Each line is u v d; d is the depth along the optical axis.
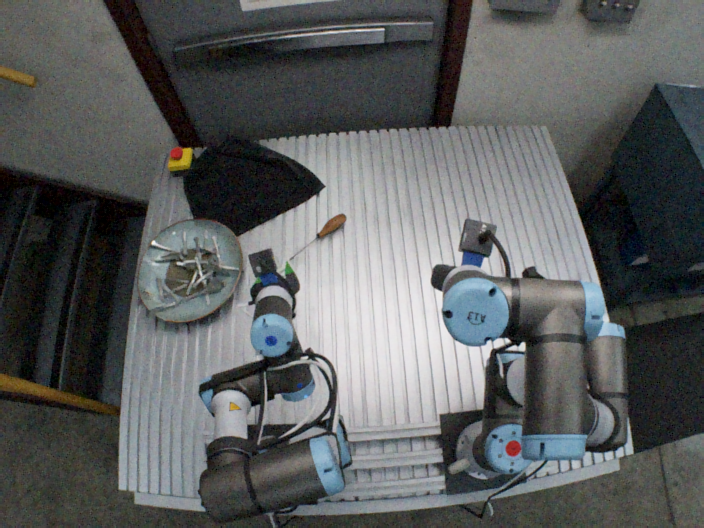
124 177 1.661
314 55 1.274
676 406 1.559
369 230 1.109
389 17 1.153
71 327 1.480
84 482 1.516
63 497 1.481
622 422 0.454
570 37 1.131
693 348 1.670
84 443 1.597
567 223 1.099
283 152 1.237
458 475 0.808
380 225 1.115
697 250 1.101
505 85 1.340
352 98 1.461
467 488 0.794
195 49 1.155
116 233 1.859
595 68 1.240
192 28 1.120
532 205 1.127
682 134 1.084
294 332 0.638
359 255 1.079
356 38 1.157
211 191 1.181
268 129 1.577
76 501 1.476
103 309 1.689
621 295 1.575
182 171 1.195
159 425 0.906
